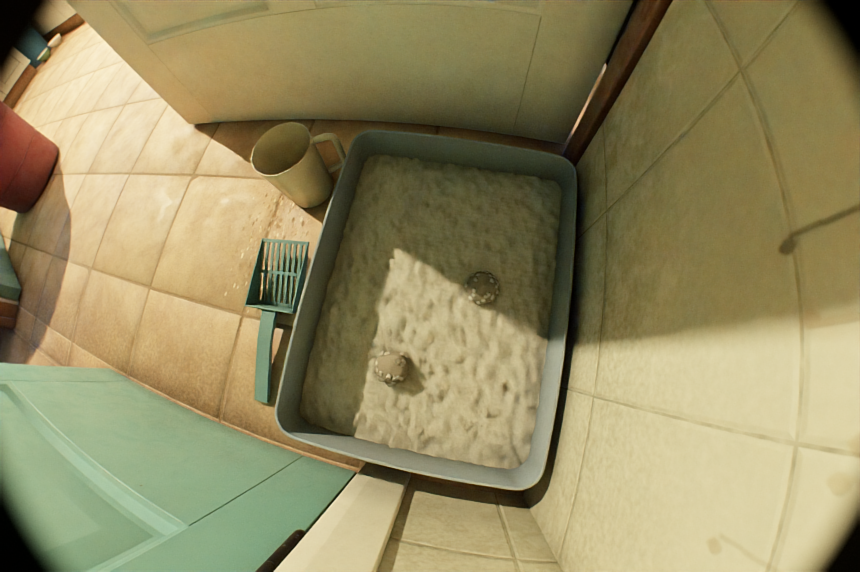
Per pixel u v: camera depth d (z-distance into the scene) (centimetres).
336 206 41.1
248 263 49.1
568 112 43.0
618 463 19.5
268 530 21.5
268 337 43.0
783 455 7.6
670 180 19.4
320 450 41.4
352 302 42.8
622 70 26.9
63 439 19.5
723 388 12.0
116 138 61.6
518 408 37.9
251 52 38.6
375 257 44.0
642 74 23.6
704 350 14.0
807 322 8.0
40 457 15.7
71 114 69.9
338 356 40.9
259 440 40.8
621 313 24.7
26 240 57.0
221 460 30.9
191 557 14.9
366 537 22.6
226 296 47.9
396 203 45.9
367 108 50.4
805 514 5.7
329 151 53.6
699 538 10.1
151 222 53.0
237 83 45.4
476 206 45.0
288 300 47.1
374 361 40.5
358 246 44.8
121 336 47.3
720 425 11.5
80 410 26.1
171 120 60.3
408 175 46.7
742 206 12.3
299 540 20.3
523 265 42.5
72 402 26.7
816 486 5.7
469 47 35.5
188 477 24.7
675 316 17.2
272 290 47.5
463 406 38.5
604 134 33.2
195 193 53.7
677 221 18.2
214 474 27.3
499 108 45.7
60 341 47.9
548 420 32.7
